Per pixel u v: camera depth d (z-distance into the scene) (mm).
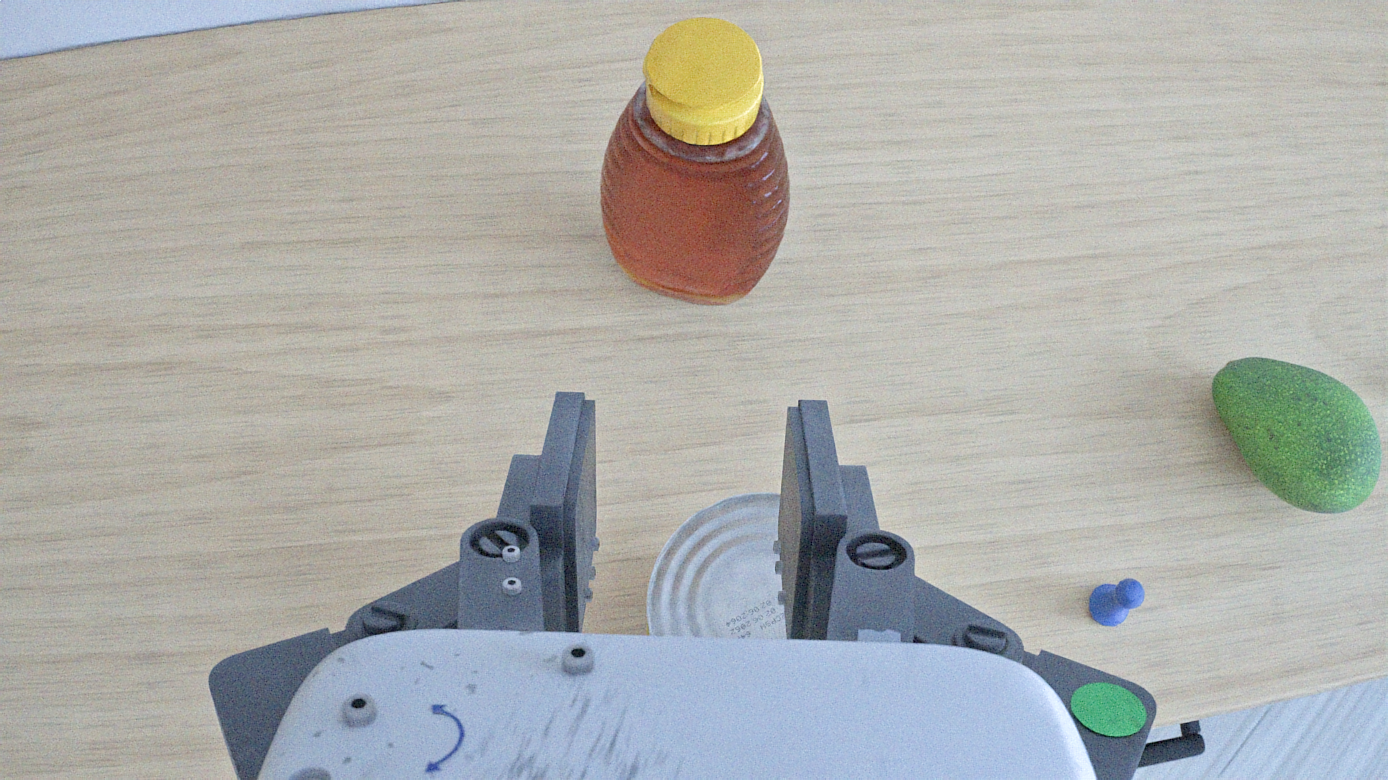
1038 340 518
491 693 132
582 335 506
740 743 125
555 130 546
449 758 121
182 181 525
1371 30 613
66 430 474
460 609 158
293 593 454
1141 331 524
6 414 475
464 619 156
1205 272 539
